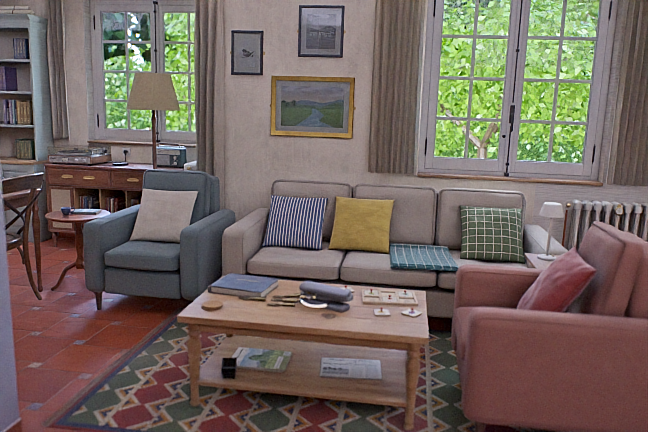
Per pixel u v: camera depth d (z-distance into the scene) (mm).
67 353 3093
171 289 3594
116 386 2743
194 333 2517
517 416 2223
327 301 2640
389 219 3803
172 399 2641
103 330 3421
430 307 3432
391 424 2492
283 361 2764
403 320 2506
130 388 2729
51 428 2382
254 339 3043
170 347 3203
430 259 3524
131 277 3621
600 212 4065
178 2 5254
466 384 2263
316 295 2641
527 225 3958
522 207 3824
